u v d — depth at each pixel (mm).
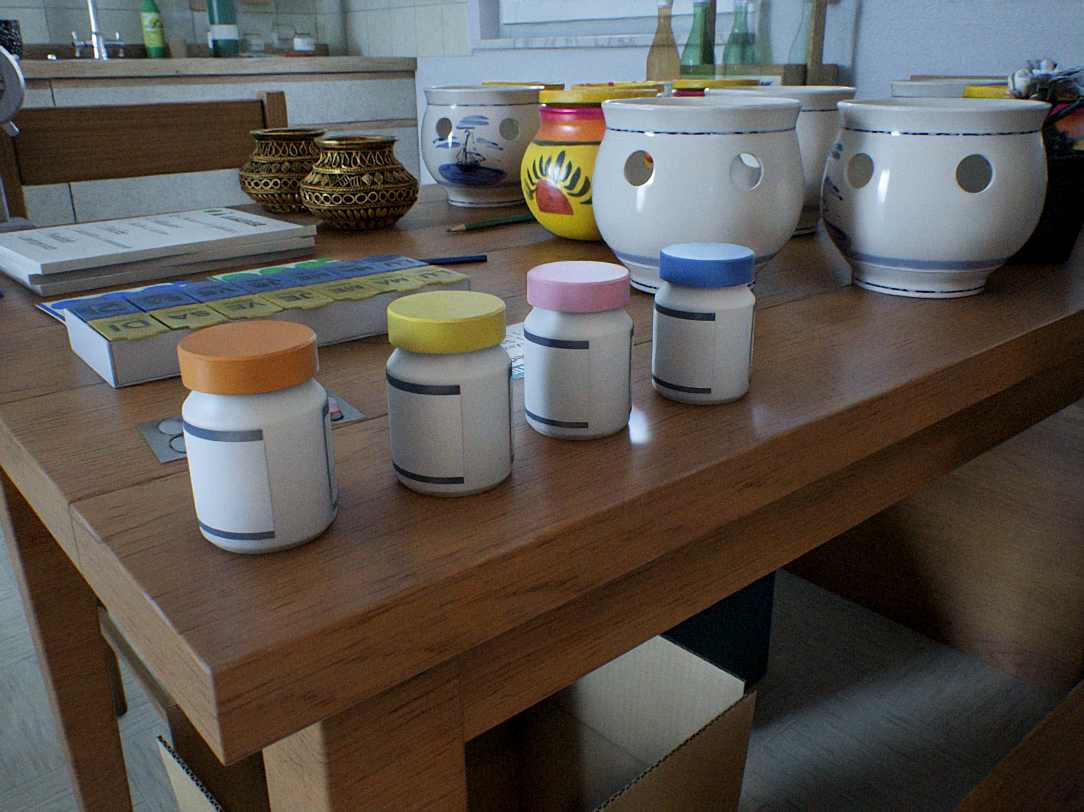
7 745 1308
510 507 333
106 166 1165
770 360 489
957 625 1481
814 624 1565
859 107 584
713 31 1985
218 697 249
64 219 2473
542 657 421
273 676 258
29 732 1333
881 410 446
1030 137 566
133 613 298
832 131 764
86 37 2906
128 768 1264
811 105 755
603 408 385
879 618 1580
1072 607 1332
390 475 359
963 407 505
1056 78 647
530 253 760
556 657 427
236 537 299
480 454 336
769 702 1379
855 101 647
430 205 1010
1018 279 656
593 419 385
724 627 1301
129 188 2557
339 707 277
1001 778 602
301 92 2801
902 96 1017
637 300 611
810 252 752
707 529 377
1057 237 697
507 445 347
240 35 3206
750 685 1404
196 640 259
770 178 563
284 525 301
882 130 576
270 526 298
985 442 682
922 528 1488
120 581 302
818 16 1771
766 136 561
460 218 927
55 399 444
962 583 1457
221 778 752
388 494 344
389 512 330
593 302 370
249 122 1266
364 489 348
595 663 447
